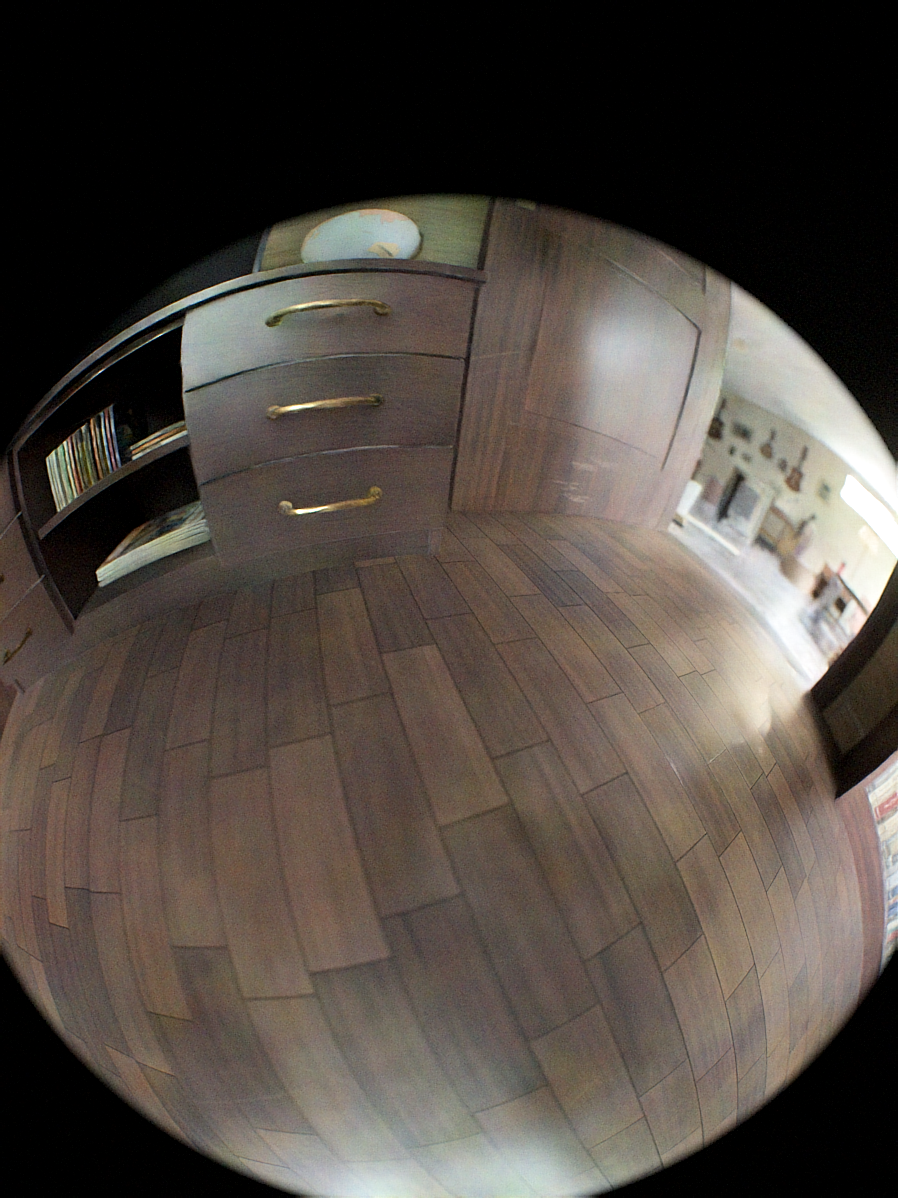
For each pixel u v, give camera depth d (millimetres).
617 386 419
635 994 163
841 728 368
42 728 213
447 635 393
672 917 206
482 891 225
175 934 153
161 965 128
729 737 345
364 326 163
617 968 182
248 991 144
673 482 714
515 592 470
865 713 279
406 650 370
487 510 668
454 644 384
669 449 598
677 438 560
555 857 245
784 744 352
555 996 170
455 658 370
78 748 222
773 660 521
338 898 209
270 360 161
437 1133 76
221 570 387
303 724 298
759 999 112
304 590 429
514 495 653
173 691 300
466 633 399
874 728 236
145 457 183
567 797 280
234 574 404
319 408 221
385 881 223
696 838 256
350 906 207
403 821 254
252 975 154
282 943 178
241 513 313
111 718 261
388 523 419
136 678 303
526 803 273
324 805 254
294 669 338
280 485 309
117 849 178
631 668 399
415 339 196
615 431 539
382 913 207
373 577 459
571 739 319
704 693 392
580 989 173
